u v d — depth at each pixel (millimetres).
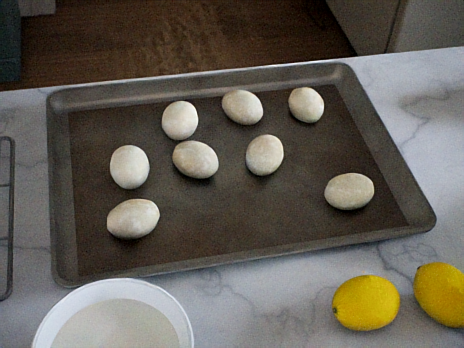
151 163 824
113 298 637
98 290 630
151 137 858
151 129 869
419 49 2226
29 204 768
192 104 910
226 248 734
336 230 761
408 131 895
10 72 2323
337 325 674
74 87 887
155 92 914
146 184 798
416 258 741
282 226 761
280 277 712
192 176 800
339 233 758
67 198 775
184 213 768
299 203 788
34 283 691
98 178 801
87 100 896
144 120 881
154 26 2650
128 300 638
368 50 2407
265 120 894
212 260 694
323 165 837
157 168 818
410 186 795
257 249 736
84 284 665
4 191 781
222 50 2555
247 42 2603
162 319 625
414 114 922
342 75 960
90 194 781
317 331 667
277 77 946
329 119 902
